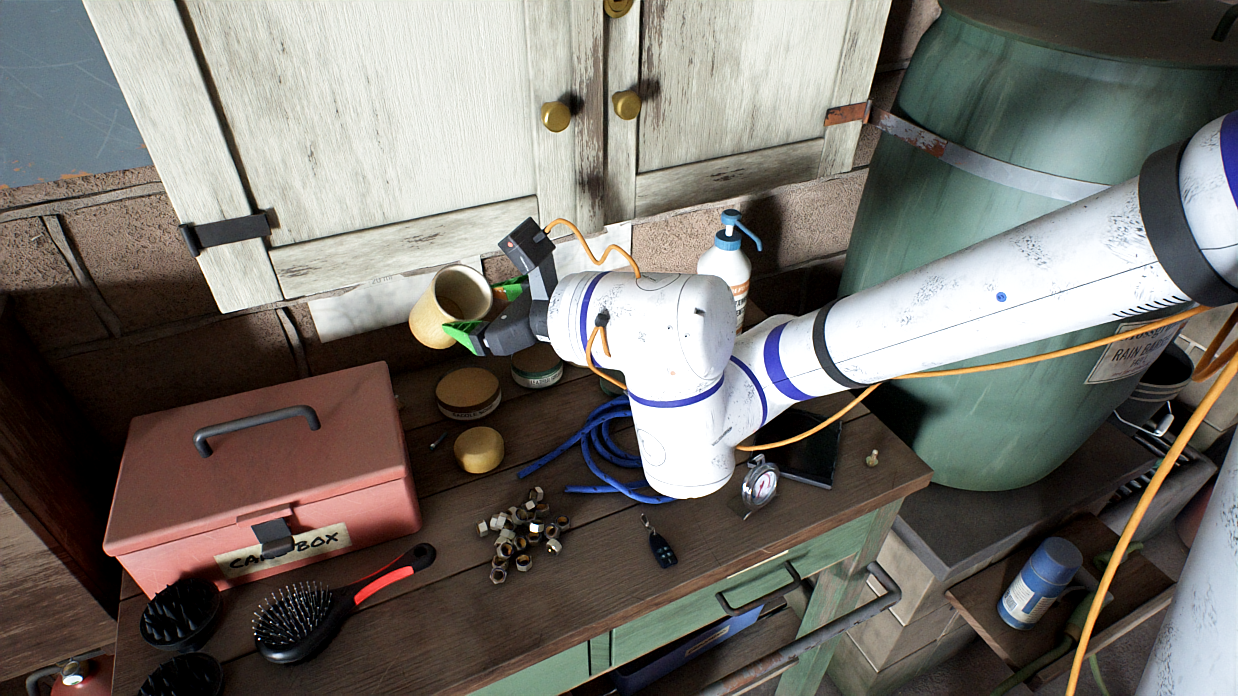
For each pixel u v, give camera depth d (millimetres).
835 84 866
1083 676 1637
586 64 692
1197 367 386
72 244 830
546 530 903
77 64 676
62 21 652
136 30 523
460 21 630
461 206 741
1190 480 1745
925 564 1190
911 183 1027
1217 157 358
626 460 1000
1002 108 880
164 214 857
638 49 717
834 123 897
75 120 702
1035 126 859
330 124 633
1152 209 389
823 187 1354
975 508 1240
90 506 896
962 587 1274
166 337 950
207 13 542
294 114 614
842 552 1083
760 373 711
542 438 1049
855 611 1102
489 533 912
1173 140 807
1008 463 1178
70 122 702
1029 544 1358
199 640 756
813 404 1113
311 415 851
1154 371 1811
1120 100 808
